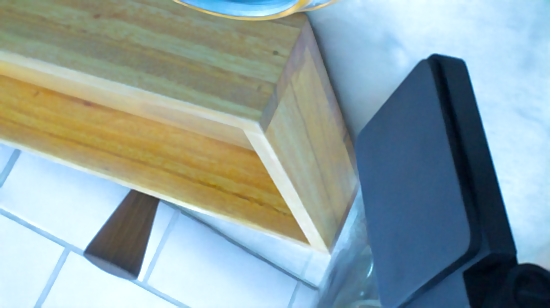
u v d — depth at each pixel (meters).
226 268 0.726
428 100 0.135
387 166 0.145
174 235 0.701
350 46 0.310
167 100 0.295
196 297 0.707
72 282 0.649
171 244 0.699
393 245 0.140
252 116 0.280
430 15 0.268
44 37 0.322
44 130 0.480
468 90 0.134
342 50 0.316
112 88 0.309
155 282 0.688
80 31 0.319
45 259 0.639
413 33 0.283
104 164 0.458
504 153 0.339
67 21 0.323
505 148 0.334
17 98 0.497
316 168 0.349
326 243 0.393
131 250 0.550
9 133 0.486
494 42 0.266
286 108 0.298
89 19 0.320
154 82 0.297
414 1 0.264
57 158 0.469
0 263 0.620
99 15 0.320
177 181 0.441
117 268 0.543
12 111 0.493
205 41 0.300
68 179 0.654
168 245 0.697
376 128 0.151
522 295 0.120
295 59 0.293
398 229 0.139
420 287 0.130
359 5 0.281
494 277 0.125
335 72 0.336
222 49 0.296
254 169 0.432
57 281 0.643
